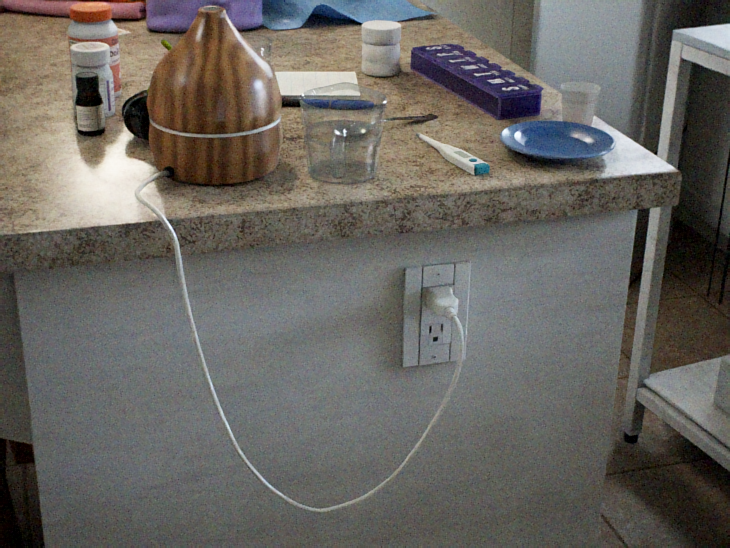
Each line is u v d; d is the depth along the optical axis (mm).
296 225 1134
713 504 2255
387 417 1287
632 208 1237
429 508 1356
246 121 1143
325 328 1219
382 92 1465
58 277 1113
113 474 1217
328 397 1254
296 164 1229
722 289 2049
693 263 3242
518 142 1261
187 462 1237
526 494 1389
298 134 1316
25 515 2181
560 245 1260
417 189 1173
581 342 1321
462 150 1250
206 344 1187
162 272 1141
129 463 1217
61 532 1228
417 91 1472
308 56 1609
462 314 1254
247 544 1302
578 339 1318
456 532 1382
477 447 1339
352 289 1209
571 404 1353
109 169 1205
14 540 1789
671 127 2148
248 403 1229
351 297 1213
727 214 3114
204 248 1116
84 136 1295
